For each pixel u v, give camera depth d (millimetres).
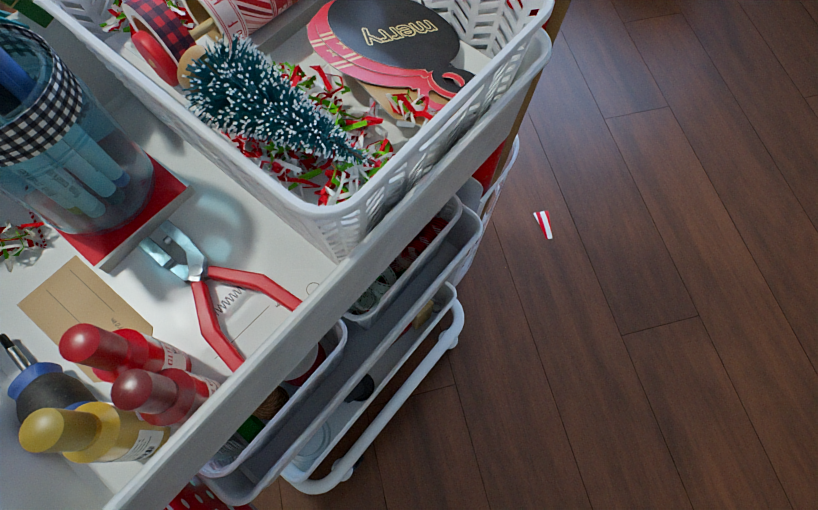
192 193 371
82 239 342
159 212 353
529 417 969
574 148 1217
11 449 268
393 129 311
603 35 1365
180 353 311
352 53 297
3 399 302
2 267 346
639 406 983
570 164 1198
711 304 1070
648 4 1416
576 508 910
